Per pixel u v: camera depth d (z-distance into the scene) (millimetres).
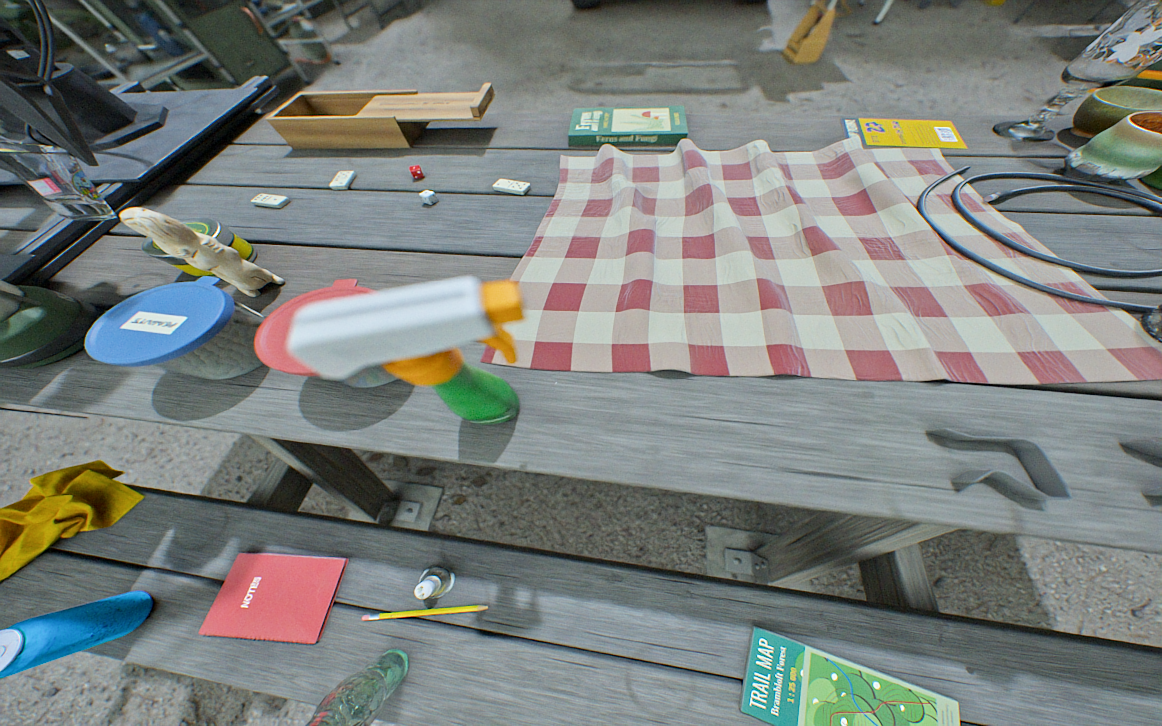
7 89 248
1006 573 766
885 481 237
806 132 493
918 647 404
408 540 494
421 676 413
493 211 430
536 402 283
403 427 278
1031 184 403
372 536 500
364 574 474
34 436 1084
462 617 442
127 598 449
